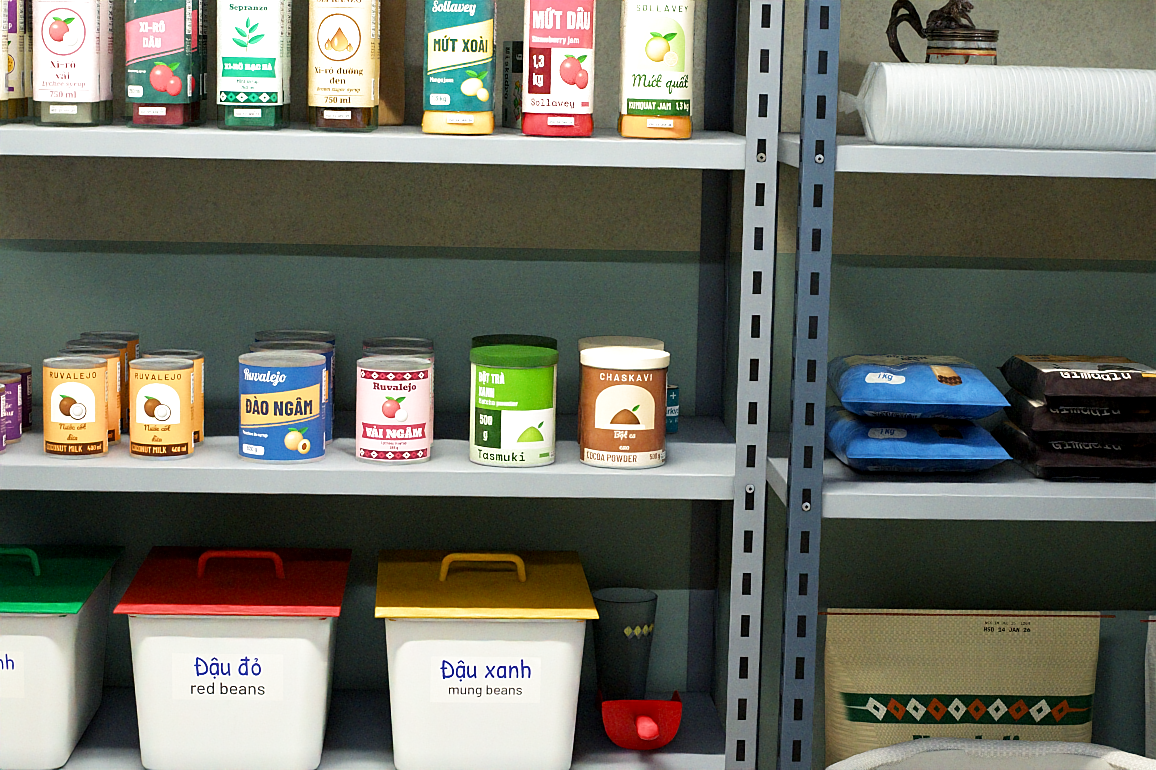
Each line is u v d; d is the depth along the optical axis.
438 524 3.149
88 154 2.616
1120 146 2.718
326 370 2.828
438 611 2.758
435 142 2.634
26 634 2.732
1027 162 2.671
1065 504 2.731
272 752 2.779
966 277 3.138
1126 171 2.679
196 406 2.803
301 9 3.043
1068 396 2.811
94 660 2.956
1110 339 3.160
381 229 3.089
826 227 2.666
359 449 2.736
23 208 3.061
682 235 3.111
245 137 2.622
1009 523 3.190
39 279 3.075
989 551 3.194
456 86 2.670
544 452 2.732
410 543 3.151
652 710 2.917
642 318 3.124
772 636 3.195
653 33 2.674
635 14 2.681
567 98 2.679
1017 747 2.944
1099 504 2.733
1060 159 2.673
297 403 2.698
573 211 3.099
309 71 2.689
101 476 2.668
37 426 2.928
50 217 3.064
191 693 2.757
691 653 3.191
